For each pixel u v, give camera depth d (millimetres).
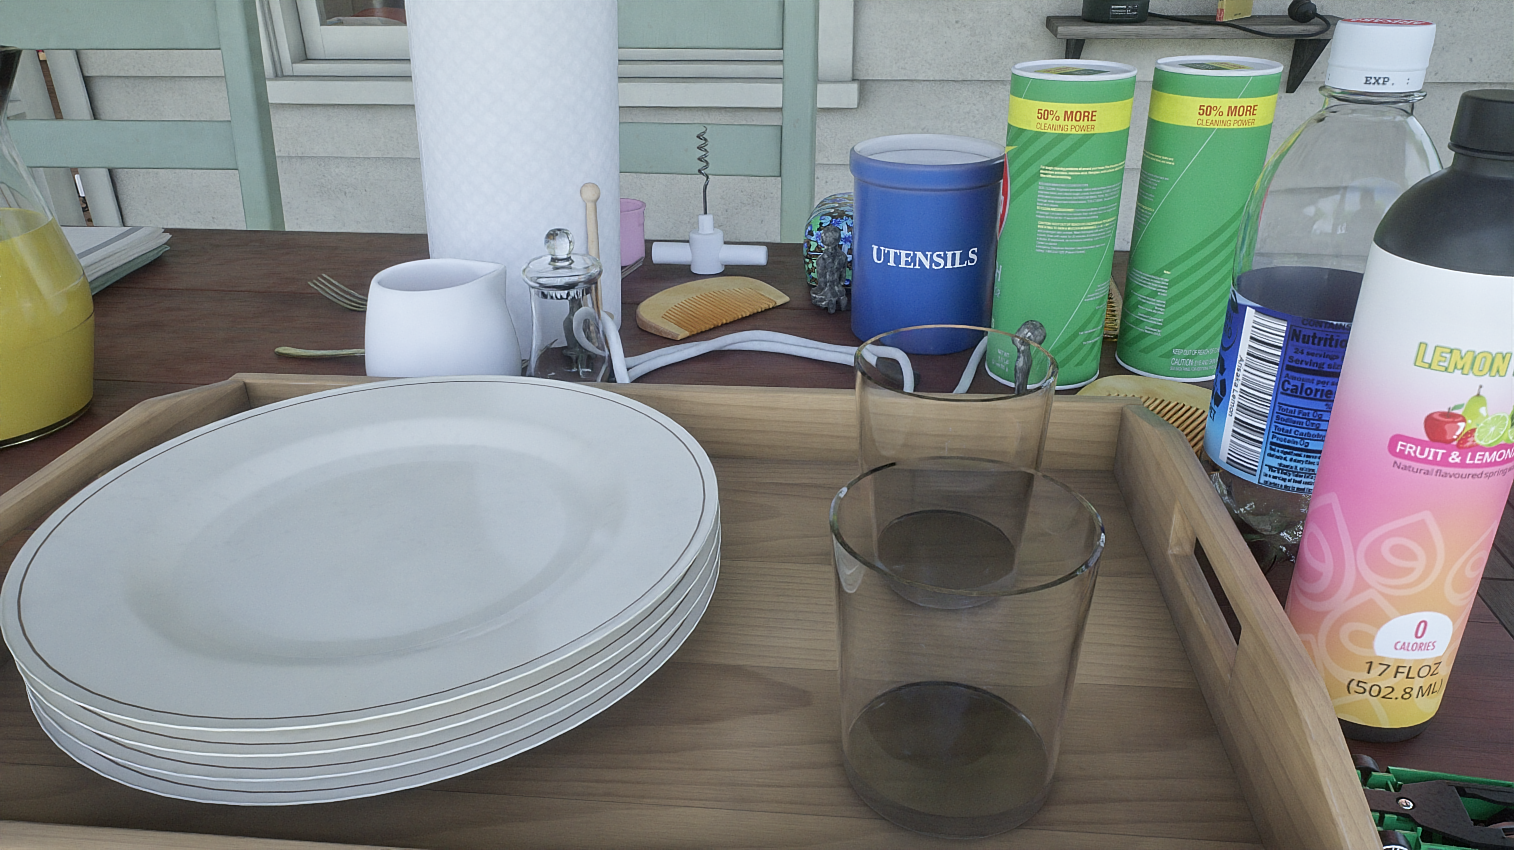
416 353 565
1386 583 343
